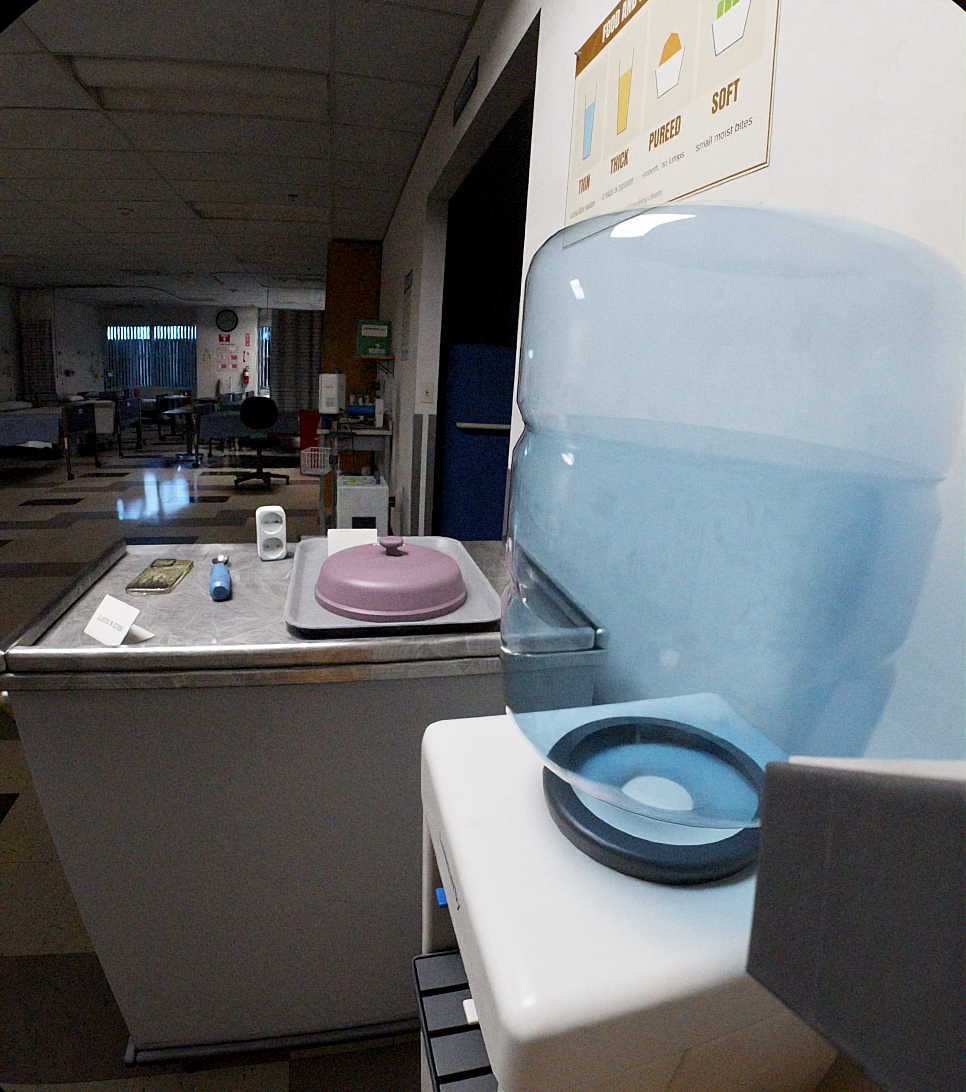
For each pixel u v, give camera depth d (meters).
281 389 8.228
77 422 6.234
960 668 0.373
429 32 1.867
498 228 4.946
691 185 0.672
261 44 1.929
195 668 0.651
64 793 0.656
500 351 3.459
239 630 0.765
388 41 1.934
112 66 2.071
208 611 0.814
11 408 7.224
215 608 0.826
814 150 0.473
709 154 0.629
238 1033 0.871
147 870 0.723
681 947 0.305
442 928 0.600
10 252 5.414
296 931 0.825
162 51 1.927
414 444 3.234
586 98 0.948
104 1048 0.929
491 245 5.660
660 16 0.690
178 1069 0.920
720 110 0.597
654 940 0.310
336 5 1.691
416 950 0.905
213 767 0.703
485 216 4.570
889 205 0.405
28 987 1.011
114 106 2.399
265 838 0.757
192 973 0.802
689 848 0.358
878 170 0.409
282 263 7.002
